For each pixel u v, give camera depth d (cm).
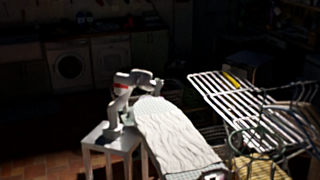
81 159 370.0
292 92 367.0
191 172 205.2
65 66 539.9
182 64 498.0
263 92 127.1
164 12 576.5
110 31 501.5
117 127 266.7
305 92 358.9
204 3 542.0
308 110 135.7
